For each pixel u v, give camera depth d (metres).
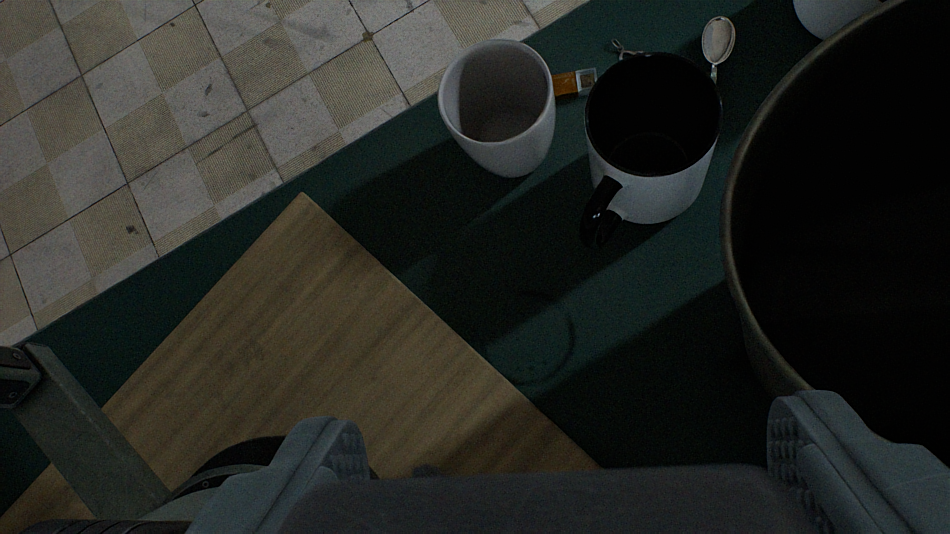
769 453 0.138
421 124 0.642
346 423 0.139
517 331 0.589
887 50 0.318
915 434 0.411
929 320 0.451
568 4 1.524
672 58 0.489
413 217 0.625
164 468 0.602
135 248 1.590
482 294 0.600
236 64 1.642
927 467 0.102
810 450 0.112
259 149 1.585
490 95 0.598
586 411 0.566
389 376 0.583
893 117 0.395
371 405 0.581
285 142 1.577
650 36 0.621
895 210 0.455
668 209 0.545
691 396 0.554
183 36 1.684
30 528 0.361
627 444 0.555
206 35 1.673
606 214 0.568
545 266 0.596
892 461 0.104
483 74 0.572
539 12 1.533
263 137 1.590
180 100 1.649
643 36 0.622
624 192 0.516
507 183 0.616
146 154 1.635
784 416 0.129
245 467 0.486
